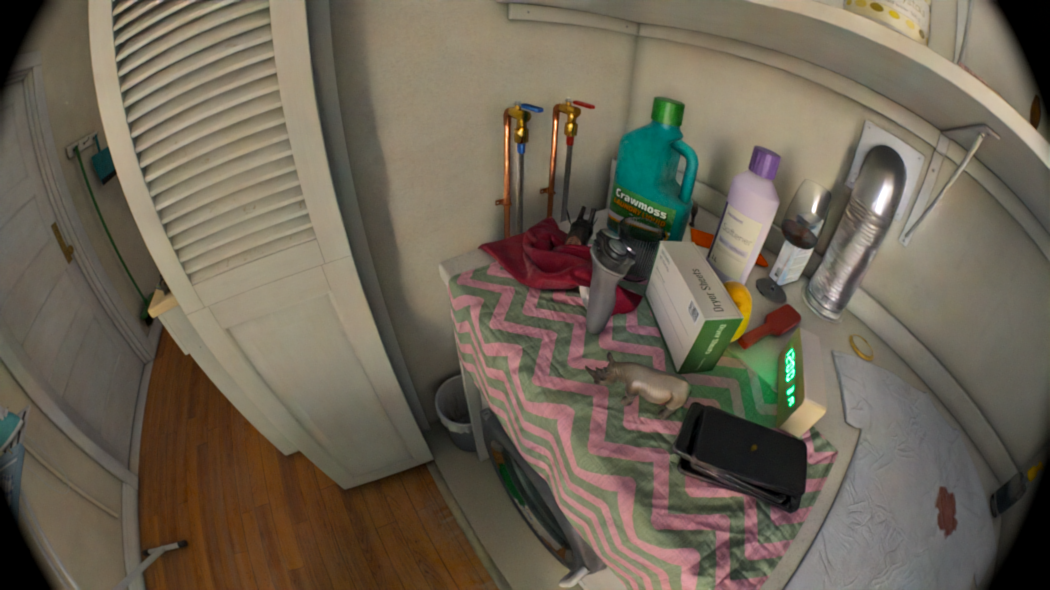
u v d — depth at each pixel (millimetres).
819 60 347
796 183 577
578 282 489
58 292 528
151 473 802
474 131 721
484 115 710
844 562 180
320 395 717
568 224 714
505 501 1061
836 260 460
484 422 807
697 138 768
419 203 752
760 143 620
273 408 661
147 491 725
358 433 867
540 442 446
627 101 900
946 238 275
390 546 896
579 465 356
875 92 317
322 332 627
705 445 304
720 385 409
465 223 856
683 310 411
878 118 344
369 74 524
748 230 482
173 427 1031
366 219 697
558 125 798
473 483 1109
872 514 210
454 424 1024
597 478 332
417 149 674
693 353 395
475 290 543
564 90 775
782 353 429
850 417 333
